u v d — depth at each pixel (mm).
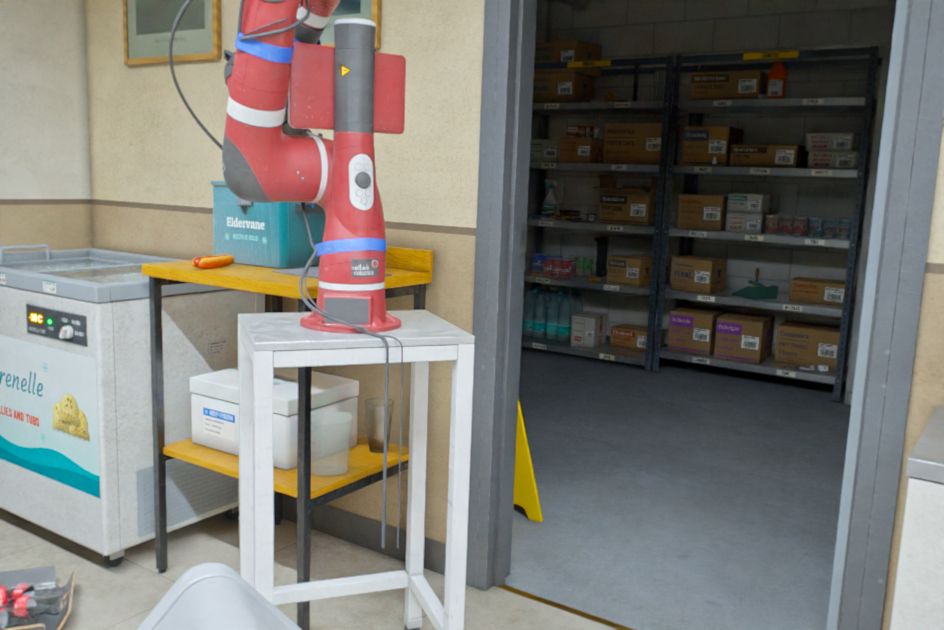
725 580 2569
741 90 4950
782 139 5217
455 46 2304
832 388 5107
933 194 1701
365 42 1668
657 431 4088
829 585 2561
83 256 3223
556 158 5705
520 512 3034
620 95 5768
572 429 4070
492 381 2347
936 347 1740
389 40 2425
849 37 4946
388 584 2067
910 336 1753
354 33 1657
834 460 3748
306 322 1737
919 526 1401
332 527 2773
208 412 2418
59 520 2520
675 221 5654
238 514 2889
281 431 2266
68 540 2676
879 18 4849
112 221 3257
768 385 5124
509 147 2262
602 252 5923
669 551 2757
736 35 5299
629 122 5754
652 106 5179
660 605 2402
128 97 3116
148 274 2325
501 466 2414
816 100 4656
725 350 5133
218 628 602
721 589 2510
